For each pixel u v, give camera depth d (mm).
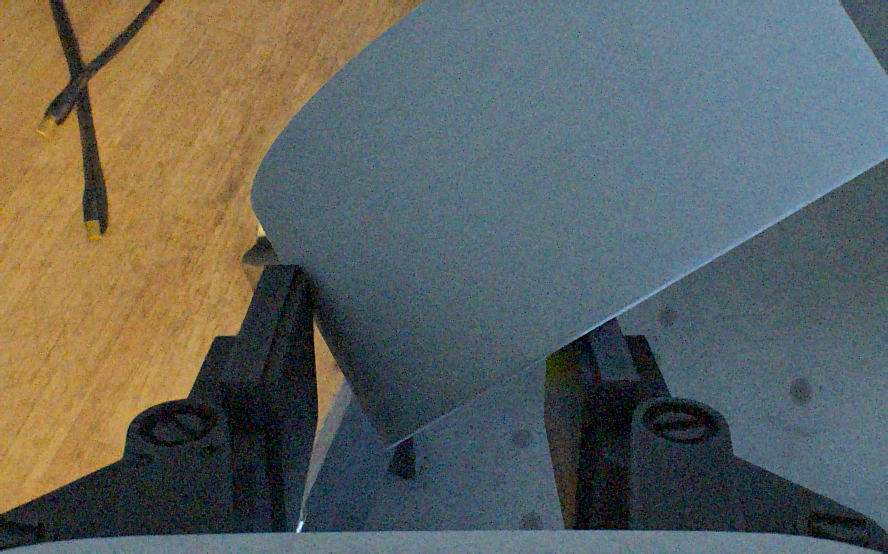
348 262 142
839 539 103
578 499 131
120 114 645
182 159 631
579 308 124
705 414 120
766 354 1554
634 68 125
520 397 1509
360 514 1157
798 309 1591
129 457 109
